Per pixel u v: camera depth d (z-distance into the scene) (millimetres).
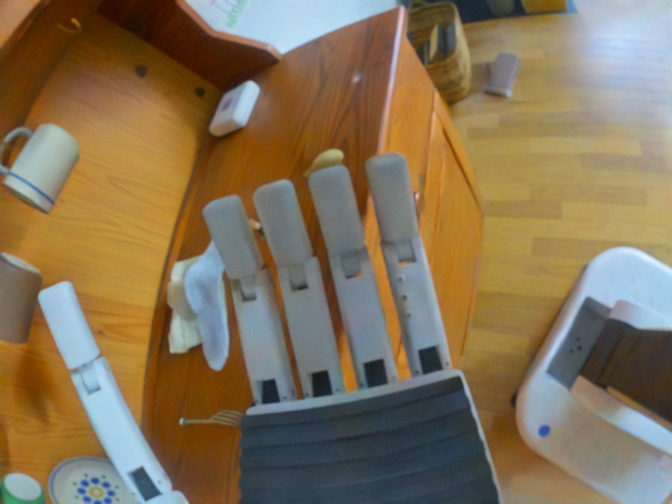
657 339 222
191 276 437
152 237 545
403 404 82
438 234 558
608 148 799
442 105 567
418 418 77
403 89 409
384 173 96
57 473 313
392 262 107
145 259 534
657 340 221
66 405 375
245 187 452
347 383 330
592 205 816
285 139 427
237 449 326
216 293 409
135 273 517
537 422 495
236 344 372
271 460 75
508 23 1154
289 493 68
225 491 319
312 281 109
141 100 484
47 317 70
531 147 996
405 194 99
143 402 509
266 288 112
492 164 1083
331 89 401
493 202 1049
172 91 536
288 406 91
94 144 422
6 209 295
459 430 71
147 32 429
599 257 513
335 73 408
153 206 541
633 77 731
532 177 975
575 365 591
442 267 592
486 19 1235
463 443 69
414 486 62
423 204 400
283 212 100
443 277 602
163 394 461
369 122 340
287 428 84
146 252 535
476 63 1223
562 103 938
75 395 395
